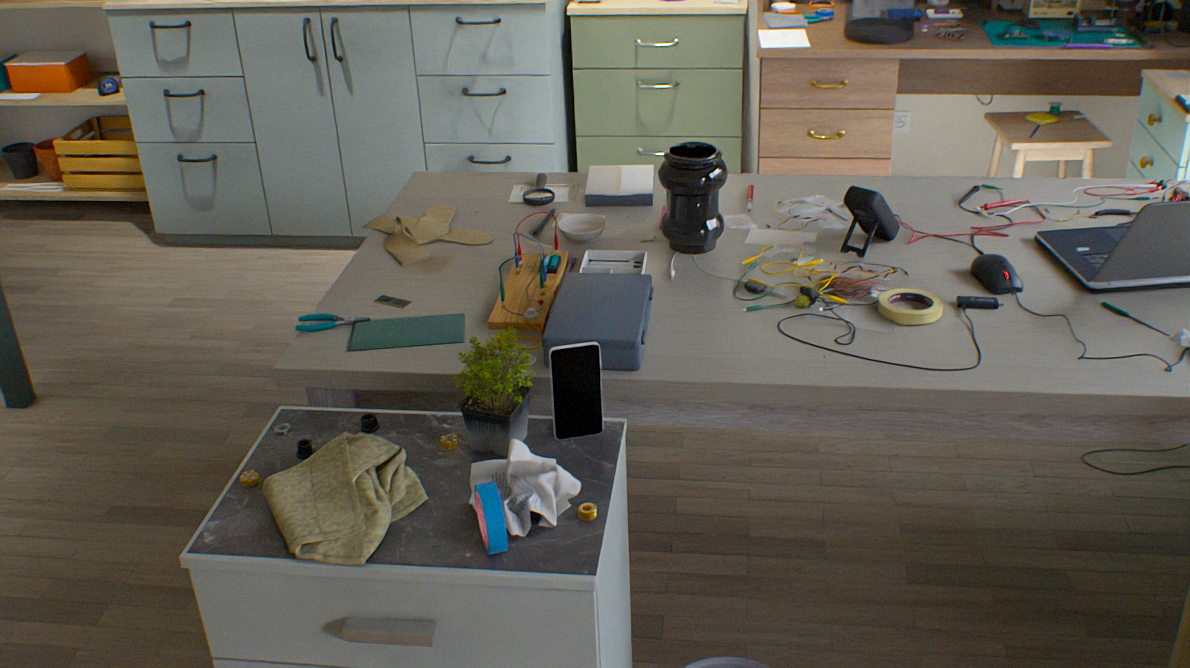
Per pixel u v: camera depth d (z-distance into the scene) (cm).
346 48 385.4
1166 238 198.5
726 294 215.9
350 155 403.6
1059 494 281.9
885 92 362.7
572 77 427.9
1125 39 355.3
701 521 278.0
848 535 271.3
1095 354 192.1
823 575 259.4
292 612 165.7
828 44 360.7
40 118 476.1
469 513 168.7
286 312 381.6
